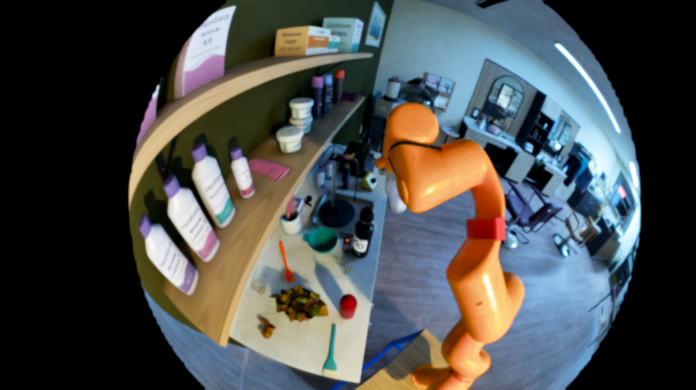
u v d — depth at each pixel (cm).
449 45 231.0
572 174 297.5
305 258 76.0
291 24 41.4
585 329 123.5
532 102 261.3
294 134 52.1
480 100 287.8
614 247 217.7
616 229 172.7
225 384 53.9
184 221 18.8
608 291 177.4
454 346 28.6
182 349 44.9
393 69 275.8
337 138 166.1
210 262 26.4
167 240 15.0
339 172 120.1
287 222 73.8
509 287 26.8
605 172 292.3
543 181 355.0
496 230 23.0
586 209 356.0
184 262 19.2
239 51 27.8
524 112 280.3
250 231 34.2
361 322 62.8
